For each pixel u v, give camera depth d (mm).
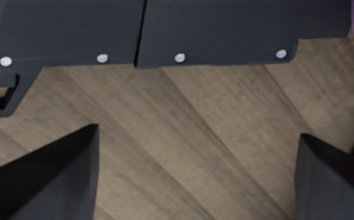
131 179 279
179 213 298
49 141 257
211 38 221
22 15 201
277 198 306
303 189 140
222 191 295
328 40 254
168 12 211
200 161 281
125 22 210
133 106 255
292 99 269
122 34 213
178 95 256
